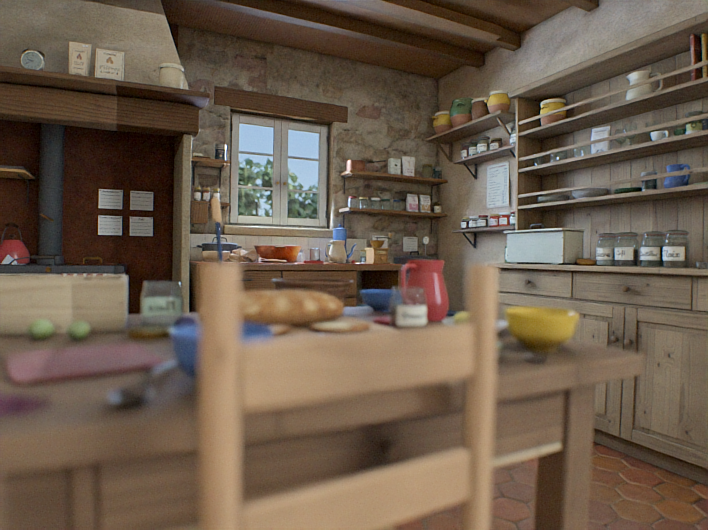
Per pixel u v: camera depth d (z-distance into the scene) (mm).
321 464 589
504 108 3274
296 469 574
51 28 2397
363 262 3557
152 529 501
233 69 3444
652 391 1967
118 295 975
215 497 405
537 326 792
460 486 561
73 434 422
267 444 558
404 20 3160
